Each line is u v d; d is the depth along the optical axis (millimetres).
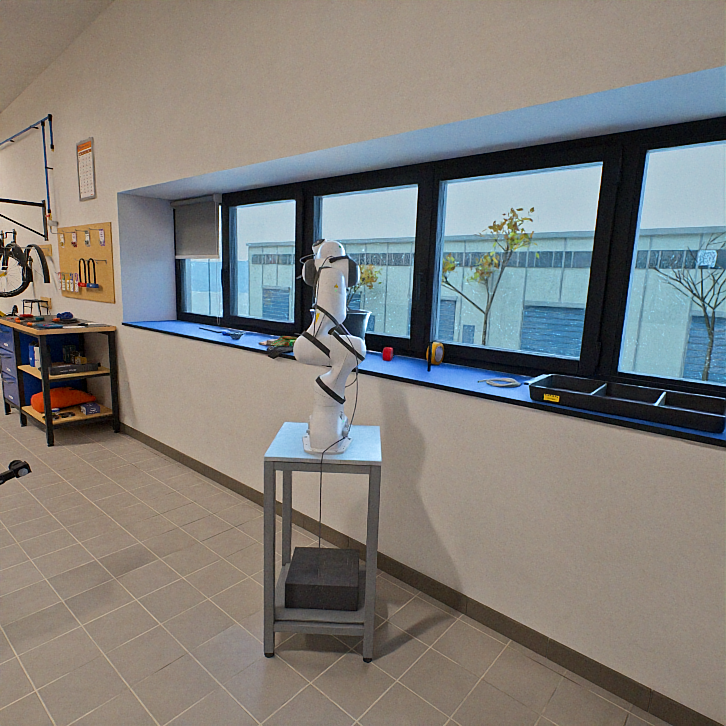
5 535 2430
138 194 3706
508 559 1823
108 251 3832
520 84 1602
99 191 3847
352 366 1685
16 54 4050
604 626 1616
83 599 1979
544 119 1711
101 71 3595
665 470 1447
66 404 3992
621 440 1518
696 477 1397
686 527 1427
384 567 2236
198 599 2005
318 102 2203
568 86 1507
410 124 1896
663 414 1456
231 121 2637
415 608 1997
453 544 1981
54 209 4543
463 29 1711
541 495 1710
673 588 1468
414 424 2044
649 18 1351
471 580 1942
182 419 3364
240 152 2615
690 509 1416
